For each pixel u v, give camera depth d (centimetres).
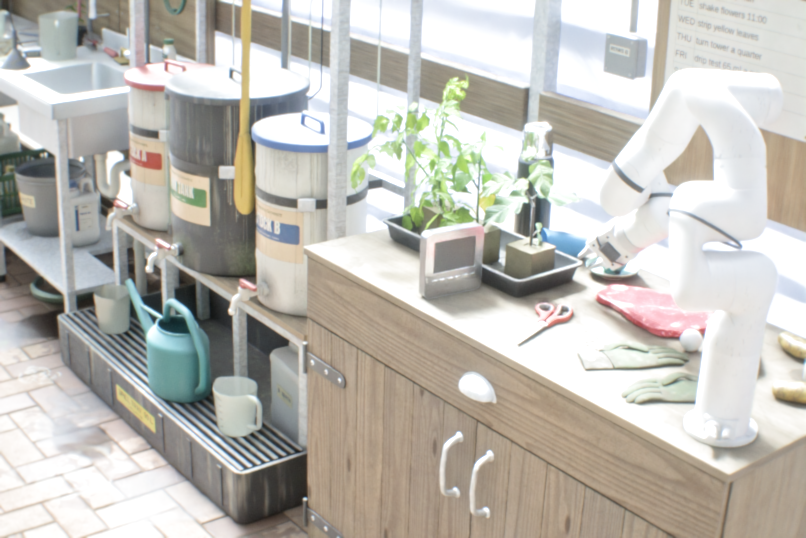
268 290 332.6
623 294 254.3
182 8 409.7
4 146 503.1
